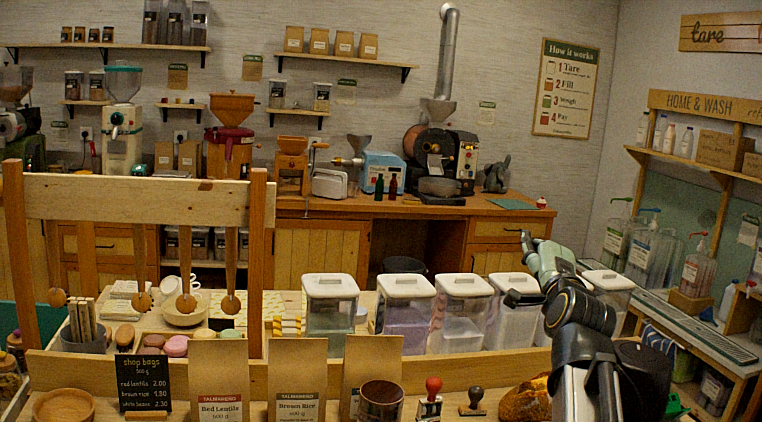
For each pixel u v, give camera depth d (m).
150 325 1.399
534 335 1.187
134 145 2.748
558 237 4.023
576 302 0.571
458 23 3.429
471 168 3.286
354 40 3.306
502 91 3.618
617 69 3.721
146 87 3.079
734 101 2.545
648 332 2.528
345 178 2.887
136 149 2.787
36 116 2.691
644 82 3.420
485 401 1.040
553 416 0.505
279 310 1.599
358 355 0.912
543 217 3.162
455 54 3.478
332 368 0.988
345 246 2.920
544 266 0.717
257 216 0.938
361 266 2.964
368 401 0.820
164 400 0.875
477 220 3.060
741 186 2.569
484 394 1.066
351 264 2.954
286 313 1.591
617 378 0.483
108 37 2.818
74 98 2.874
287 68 3.255
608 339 0.542
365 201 2.937
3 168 0.807
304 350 0.880
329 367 0.986
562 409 0.469
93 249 2.037
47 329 1.381
